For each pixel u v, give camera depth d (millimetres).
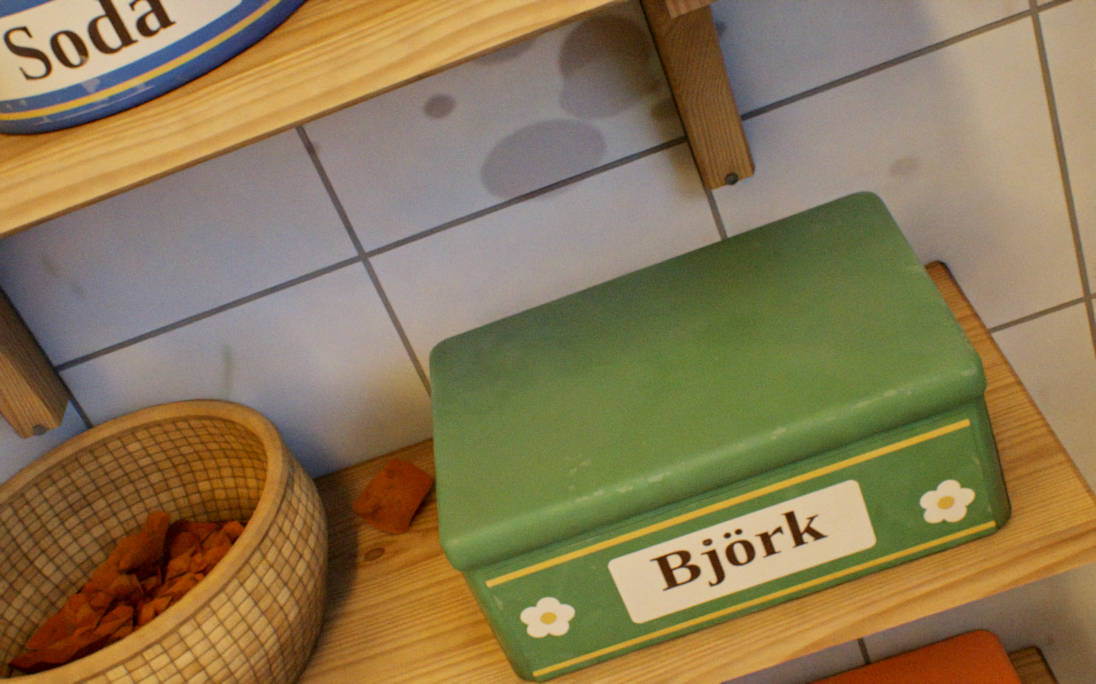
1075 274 700
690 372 549
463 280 673
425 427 714
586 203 657
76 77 416
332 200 646
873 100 643
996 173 668
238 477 678
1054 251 693
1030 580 541
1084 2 628
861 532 534
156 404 693
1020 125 656
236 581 557
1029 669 813
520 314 622
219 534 653
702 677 552
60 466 669
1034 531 537
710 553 533
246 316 672
